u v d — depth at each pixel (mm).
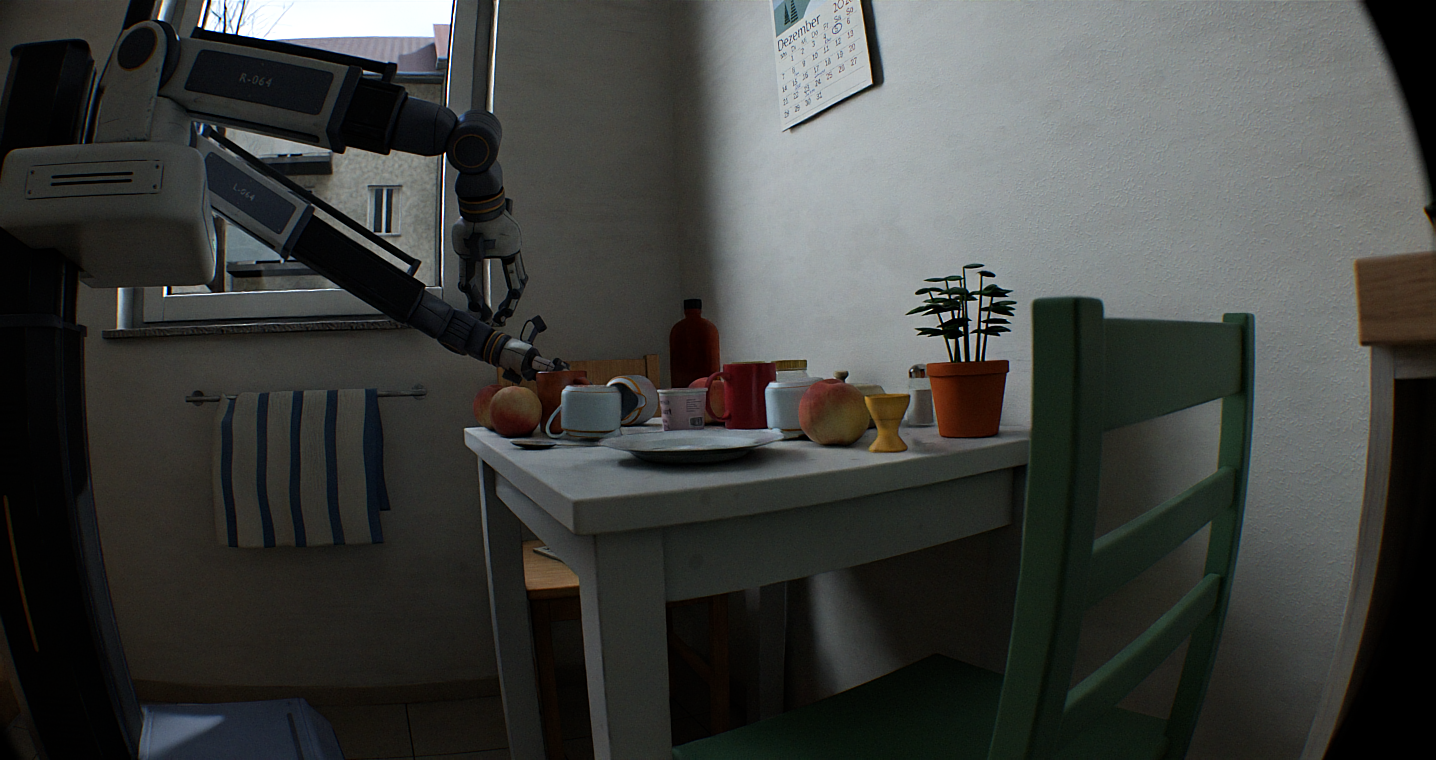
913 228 1067
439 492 1650
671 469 687
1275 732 439
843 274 1246
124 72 570
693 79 1788
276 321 1607
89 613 641
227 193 966
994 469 718
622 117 1860
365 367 1590
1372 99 354
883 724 660
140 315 1445
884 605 1140
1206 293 600
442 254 1766
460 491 1671
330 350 1557
